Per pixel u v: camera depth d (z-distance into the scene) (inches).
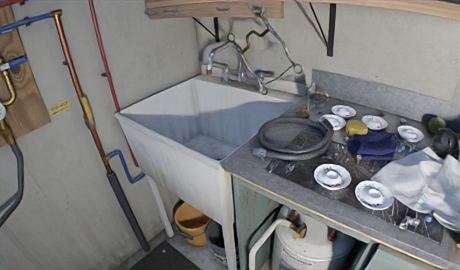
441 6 15.20
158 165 39.34
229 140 52.42
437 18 23.32
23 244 33.78
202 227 52.33
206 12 31.43
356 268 22.16
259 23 40.26
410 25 25.91
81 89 35.92
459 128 26.85
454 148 22.27
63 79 33.11
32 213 34.26
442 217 16.87
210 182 30.66
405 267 17.09
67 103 34.73
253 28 41.50
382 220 18.04
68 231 40.55
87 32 33.55
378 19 28.23
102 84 38.55
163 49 45.78
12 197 31.06
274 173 23.90
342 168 22.83
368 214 18.71
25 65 27.61
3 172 29.24
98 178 43.17
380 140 25.86
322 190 21.44
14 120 28.50
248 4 27.02
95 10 33.21
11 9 24.04
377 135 27.02
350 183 21.79
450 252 14.42
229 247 39.20
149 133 34.55
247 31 42.59
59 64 31.89
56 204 37.53
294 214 36.01
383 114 31.76
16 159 30.48
